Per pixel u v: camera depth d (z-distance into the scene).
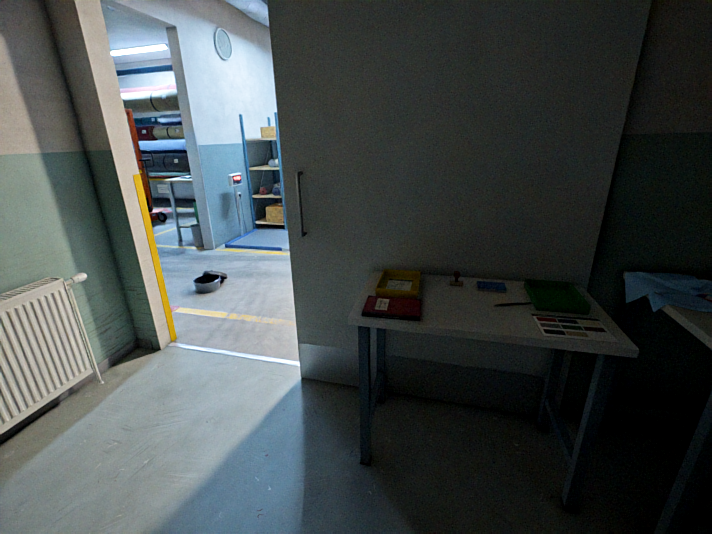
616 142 1.263
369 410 1.420
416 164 1.478
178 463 1.549
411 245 1.604
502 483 1.412
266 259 4.168
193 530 1.279
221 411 1.840
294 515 1.318
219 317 2.827
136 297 2.294
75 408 1.896
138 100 7.655
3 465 1.569
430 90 1.370
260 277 3.626
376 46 1.371
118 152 1.992
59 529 1.298
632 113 1.265
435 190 1.492
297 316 1.918
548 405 1.555
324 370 1.993
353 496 1.381
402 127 1.444
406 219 1.569
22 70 1.685
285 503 1.363
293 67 1.483
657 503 1.317
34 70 1.734
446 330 1.159
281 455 1.571
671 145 1.265
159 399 1.941
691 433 1.587
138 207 2.147
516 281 1.503
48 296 1.732
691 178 1.282
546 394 1.588
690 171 1.276
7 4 1.613
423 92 1.379
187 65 3.963
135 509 1.360
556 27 1.200
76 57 1.816
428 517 1.295
